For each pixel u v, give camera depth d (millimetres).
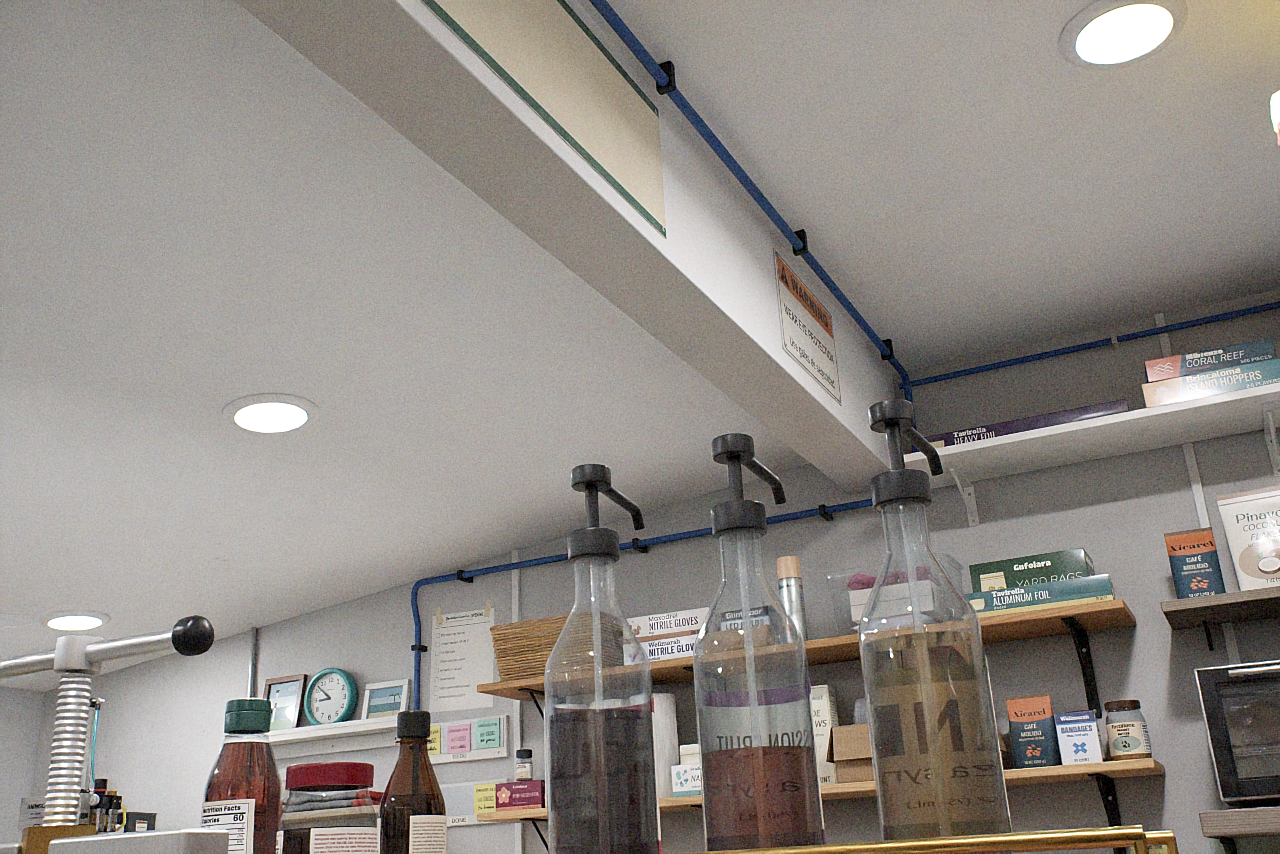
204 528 3046
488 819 3058
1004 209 2410
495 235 2012
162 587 3417
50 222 1816
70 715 699
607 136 1777
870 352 3008
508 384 2532
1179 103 2100
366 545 3328
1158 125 2160
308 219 1899
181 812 3828
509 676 3190
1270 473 2702
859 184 2297
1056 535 2871
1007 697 2726
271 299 2099
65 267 1928
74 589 3331
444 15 1413
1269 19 1900
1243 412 2593
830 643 2793
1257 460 2722
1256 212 2470
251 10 1330
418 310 2202
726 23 1847
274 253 1972
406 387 2480
